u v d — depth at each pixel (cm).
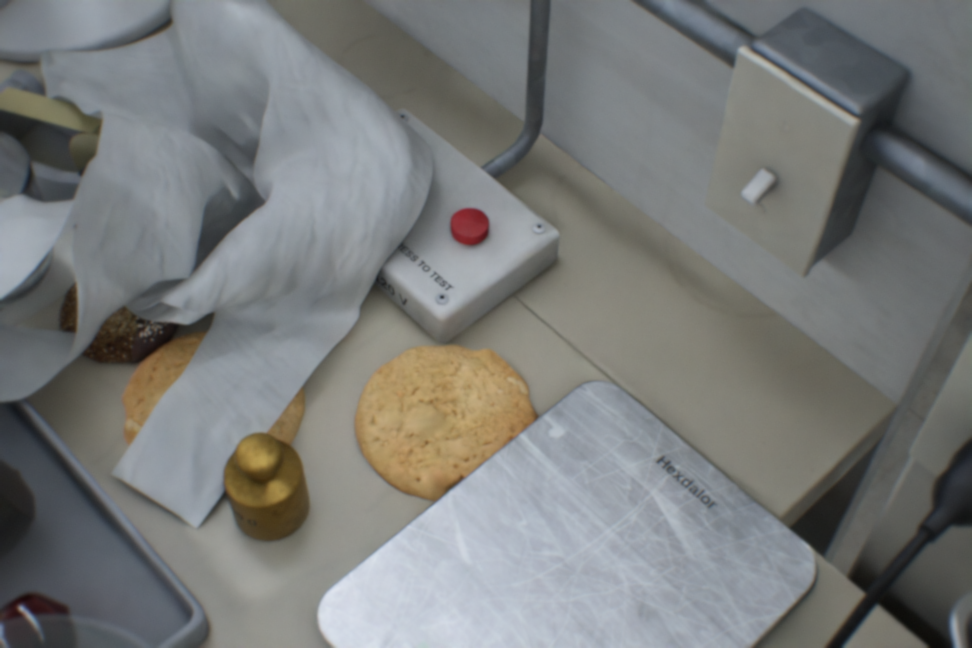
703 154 77.0
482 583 67.2
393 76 92.4
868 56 61.8
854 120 59.7
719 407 75.9
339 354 77.9
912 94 62.3
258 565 69.6
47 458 72.9
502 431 73.6
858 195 67.1
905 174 61.2
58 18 92.6
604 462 71.6
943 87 60.6
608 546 68.5
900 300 71.1
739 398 76.3
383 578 67.3
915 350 72.4
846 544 169.7
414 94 91.3
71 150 81.5
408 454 72.8
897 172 61.5
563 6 79.3
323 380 76.8
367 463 73.5
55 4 93.0
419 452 72.7
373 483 72.7
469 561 67.9
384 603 66.5
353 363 77.6
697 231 81.8
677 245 83.2
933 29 59.2
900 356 73.7
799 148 63.2
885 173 66.6
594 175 86.9
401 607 66.4
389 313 79.8
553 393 76.4
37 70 92.5
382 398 74.8
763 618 66.2
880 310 72.8
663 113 77.7
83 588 68.2
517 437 72.5
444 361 76.5
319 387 76.5
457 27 89.7
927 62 60.5
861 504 173.3
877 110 61.0
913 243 67.9
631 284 81.3
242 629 67.5
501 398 74.9
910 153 61.0
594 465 71.4
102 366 77.3
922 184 60.8
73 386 76.4
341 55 93.7
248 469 66.3
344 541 70.5
